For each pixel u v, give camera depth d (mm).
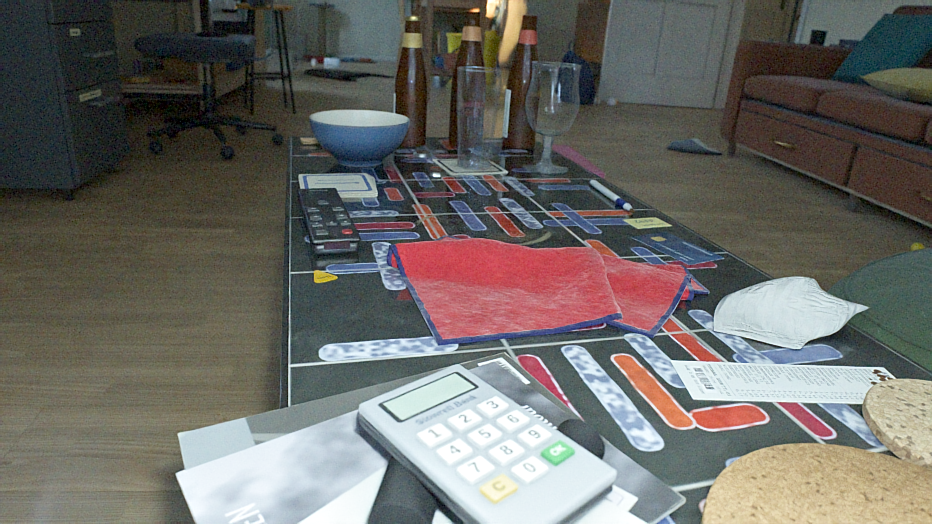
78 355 1077
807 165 2521
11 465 812
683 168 2838
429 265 533
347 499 277
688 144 3191
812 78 2829
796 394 394
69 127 1766
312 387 372
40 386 983
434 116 3742
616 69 4881
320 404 350
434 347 426
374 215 687
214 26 4199
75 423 906
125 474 817
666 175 2680
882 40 2711
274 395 1012
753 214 2201
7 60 1670
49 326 1162
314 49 7073
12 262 1421
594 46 6605
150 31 3907
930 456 326
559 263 541
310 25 6965
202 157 2465
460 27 6589
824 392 398
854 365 436
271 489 281
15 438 862
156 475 821
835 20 3581
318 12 6719
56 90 1719
